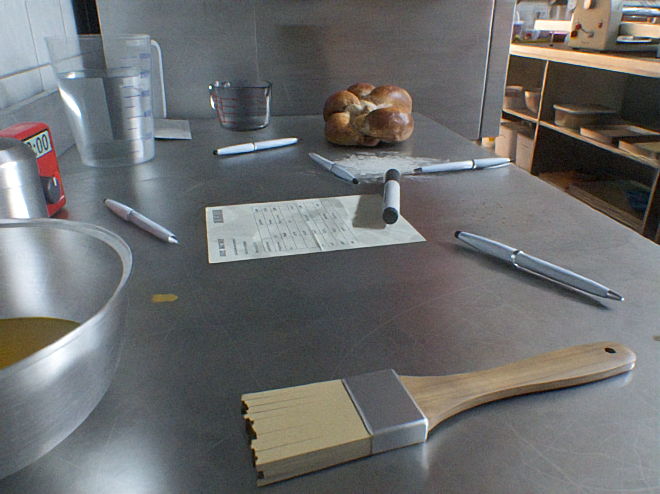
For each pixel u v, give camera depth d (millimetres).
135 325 316
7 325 278
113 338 212
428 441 231
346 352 291
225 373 274
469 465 218
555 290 356
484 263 394
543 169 3136
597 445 228
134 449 226
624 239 436
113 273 260
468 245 425
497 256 396
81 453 223
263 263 394
